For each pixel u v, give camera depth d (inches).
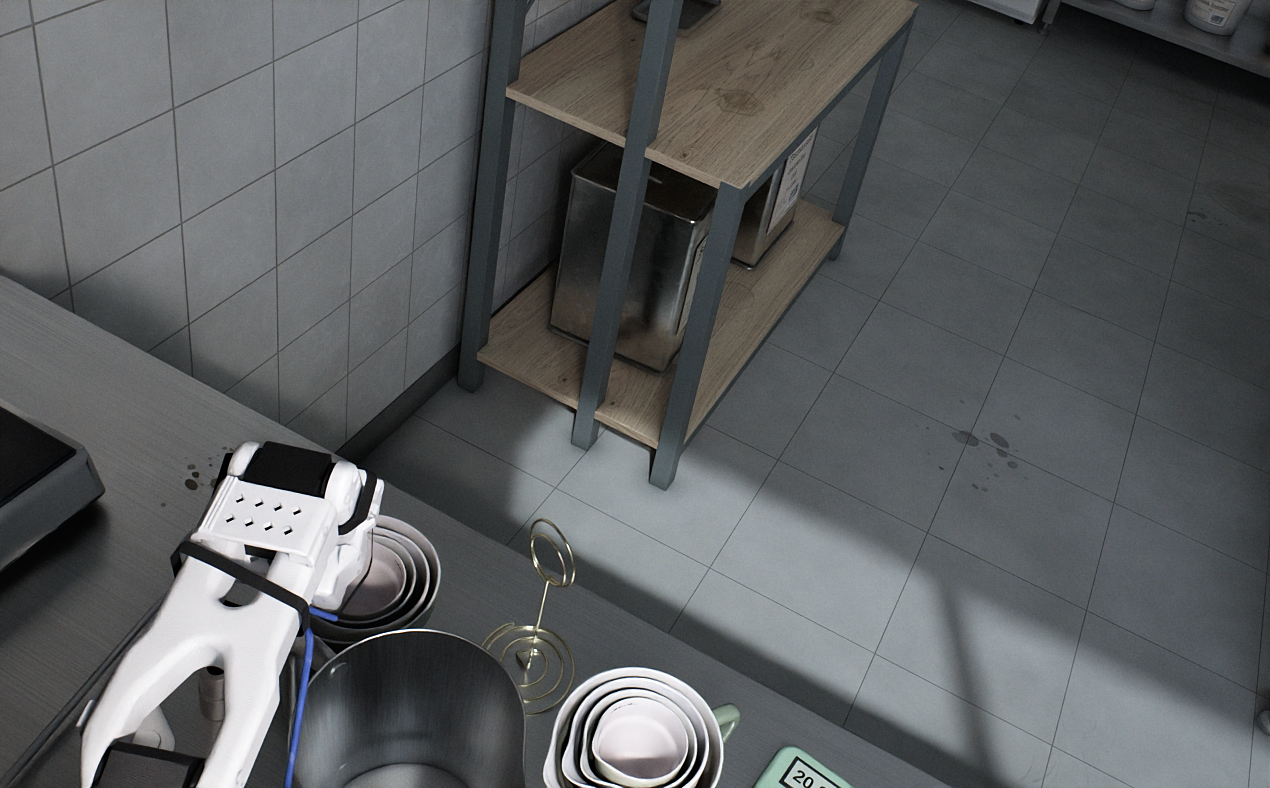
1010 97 145.87
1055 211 125.74
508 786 25.32
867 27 90.48
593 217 81.29
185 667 18.81
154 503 32.83
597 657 31.88
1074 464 94.20
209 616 18.98
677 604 75.55
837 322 102.48
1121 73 159.10
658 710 28.39
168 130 50.58
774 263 100.60
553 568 75.77
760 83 79.46
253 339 62.49
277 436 35.62
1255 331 115.23
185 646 18.62
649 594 75.72
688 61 79.82
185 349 57.63
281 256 61.78
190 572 19.44
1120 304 114.05
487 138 74.67
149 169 50.49
